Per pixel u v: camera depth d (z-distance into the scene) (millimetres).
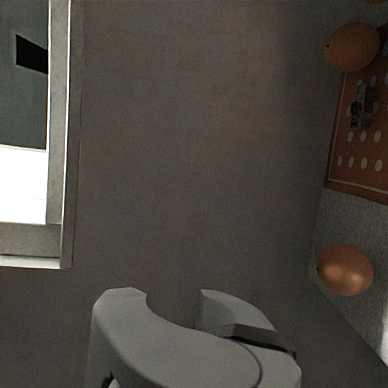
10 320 563
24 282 554
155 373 139
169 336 164
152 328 169
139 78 510
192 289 572
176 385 133
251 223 557
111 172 531
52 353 577
